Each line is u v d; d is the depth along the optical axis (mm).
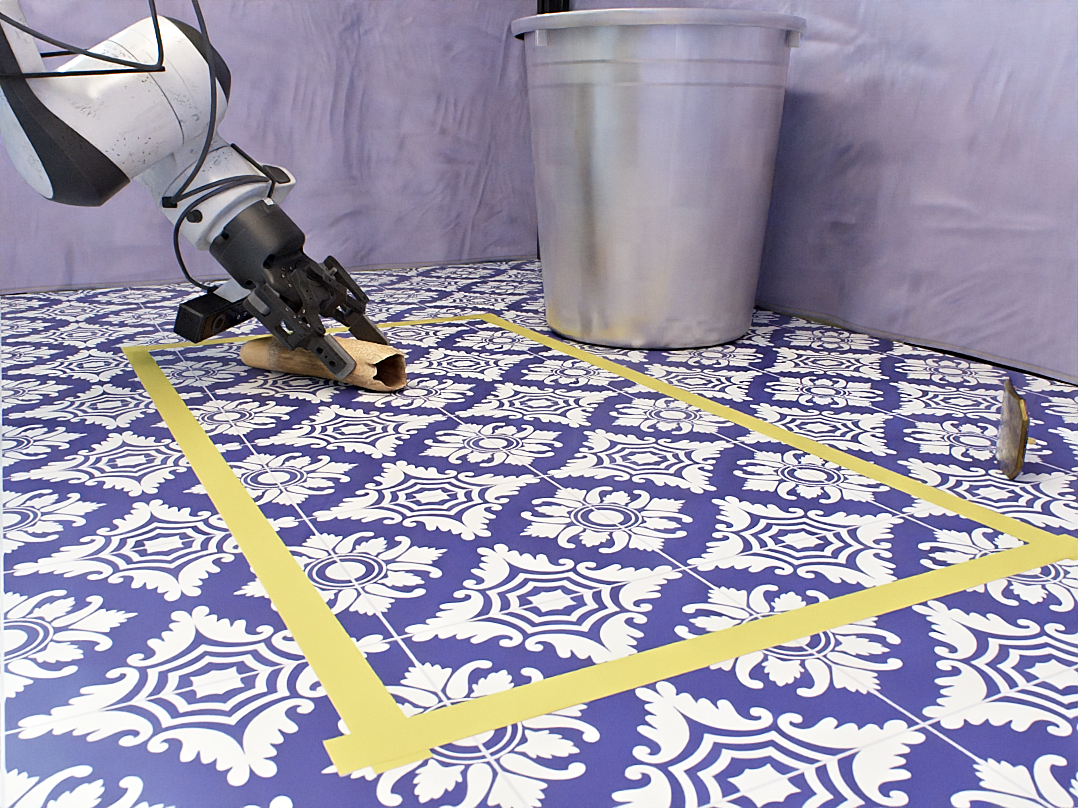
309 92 1514
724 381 932
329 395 881
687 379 939
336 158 1554
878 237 1113
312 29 1494
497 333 1142
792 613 491
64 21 1347
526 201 1734
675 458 718
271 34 1471
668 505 630
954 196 1025
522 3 1641
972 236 1016
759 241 1072
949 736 394
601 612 492
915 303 1082
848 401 867
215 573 534
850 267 1167
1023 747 387
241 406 847
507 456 722
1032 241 956
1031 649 459
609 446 745
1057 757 381
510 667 443
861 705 414
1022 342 978
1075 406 853
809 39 1171
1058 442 757
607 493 650
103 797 357
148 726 399
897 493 652
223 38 1443
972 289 1026
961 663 447
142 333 1137
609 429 786
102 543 571
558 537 581
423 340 1104
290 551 561
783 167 1237
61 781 365
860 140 1134
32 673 437
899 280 1094
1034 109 937
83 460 711
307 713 408
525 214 1739
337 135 1546
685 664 445
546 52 1004
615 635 470
